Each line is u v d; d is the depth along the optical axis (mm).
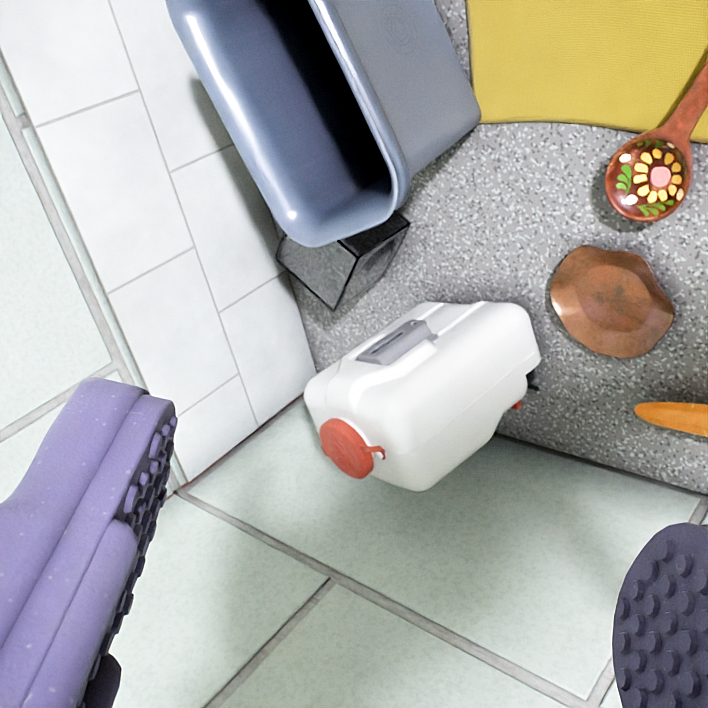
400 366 552
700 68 435
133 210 652
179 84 660
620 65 464
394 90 480
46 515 65
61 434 74
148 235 668
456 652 528
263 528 685
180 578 652
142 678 567
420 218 642
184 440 748
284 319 819
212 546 679
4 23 541
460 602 565
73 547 64
